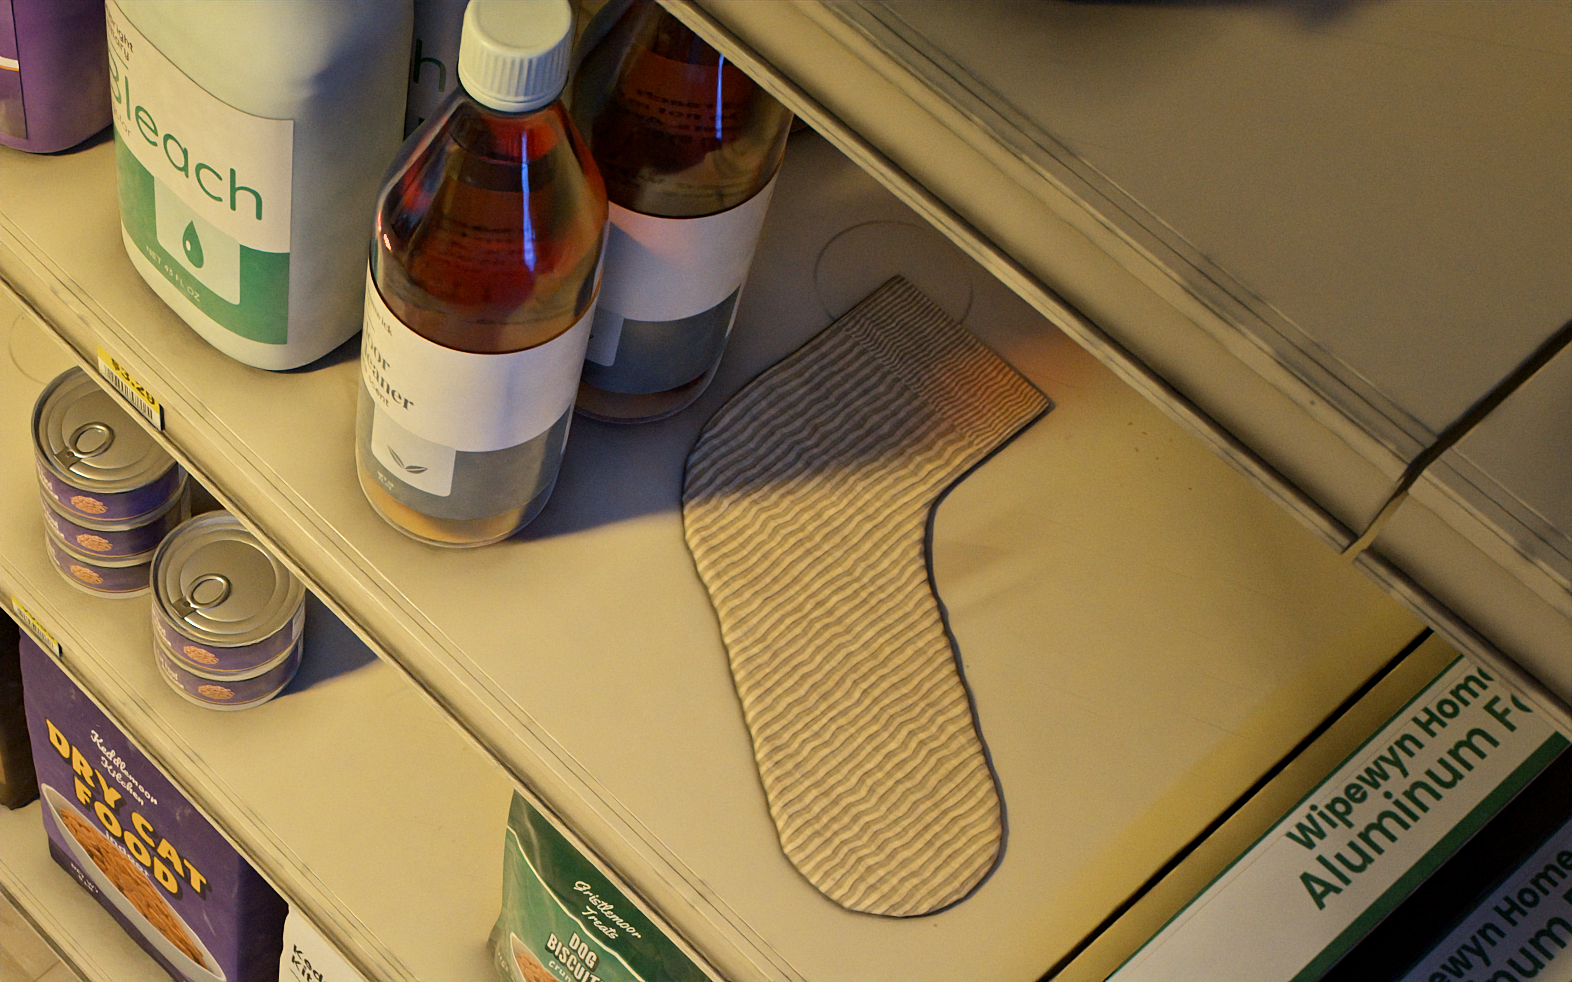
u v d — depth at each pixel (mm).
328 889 1288
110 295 1035
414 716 1330
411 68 949
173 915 1621
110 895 1726
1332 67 593
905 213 1053
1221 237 572
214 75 871
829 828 929
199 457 1040
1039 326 1030
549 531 988
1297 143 583
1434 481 546
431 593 976
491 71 772
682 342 957
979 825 930
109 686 1337
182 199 950
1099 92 590
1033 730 951
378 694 1335
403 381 895
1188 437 1007
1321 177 579
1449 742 837
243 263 954
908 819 931
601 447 1004
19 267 1050
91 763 1544
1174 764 946
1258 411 582
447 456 922
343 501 993
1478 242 572
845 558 978
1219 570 981
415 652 990
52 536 1334
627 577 979
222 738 1324
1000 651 966
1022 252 611
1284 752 948
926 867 923
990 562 982
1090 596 976
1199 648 967
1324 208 575
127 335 1027
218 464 1029
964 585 978
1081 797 940
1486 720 840
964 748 943
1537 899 868
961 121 591
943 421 1005
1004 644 967
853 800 934
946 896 918
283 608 1277
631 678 960
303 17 850
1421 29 598
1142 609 974
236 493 1033
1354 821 824
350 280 981
